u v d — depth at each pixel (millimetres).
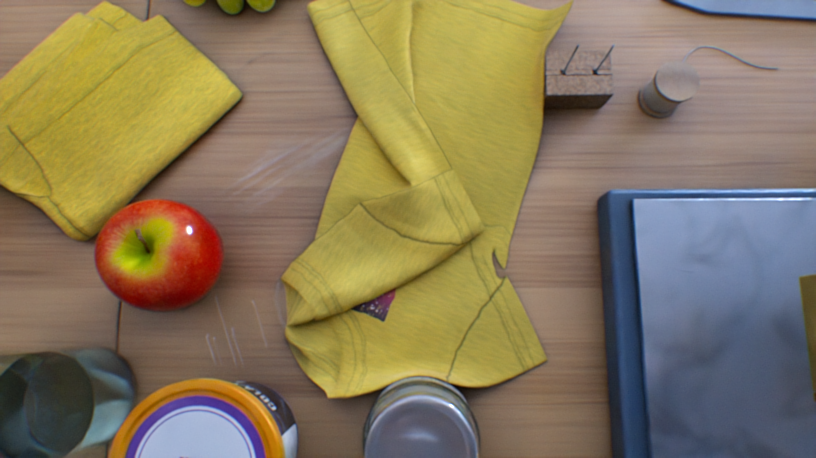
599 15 436
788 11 427
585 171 413
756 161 411
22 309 404
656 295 360
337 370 388
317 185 416
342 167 406
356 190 399
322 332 393
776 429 343
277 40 438
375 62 419
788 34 429
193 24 443
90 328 400
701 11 431
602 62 381
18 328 401
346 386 374
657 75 389
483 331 391
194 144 424
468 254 401
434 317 393
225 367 393
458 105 422
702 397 347
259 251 408
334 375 386
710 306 357
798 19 428
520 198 408
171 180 419
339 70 420
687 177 410
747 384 348
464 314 393
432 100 423
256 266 406
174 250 335
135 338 398
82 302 404
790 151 412
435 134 418
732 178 409
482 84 424
